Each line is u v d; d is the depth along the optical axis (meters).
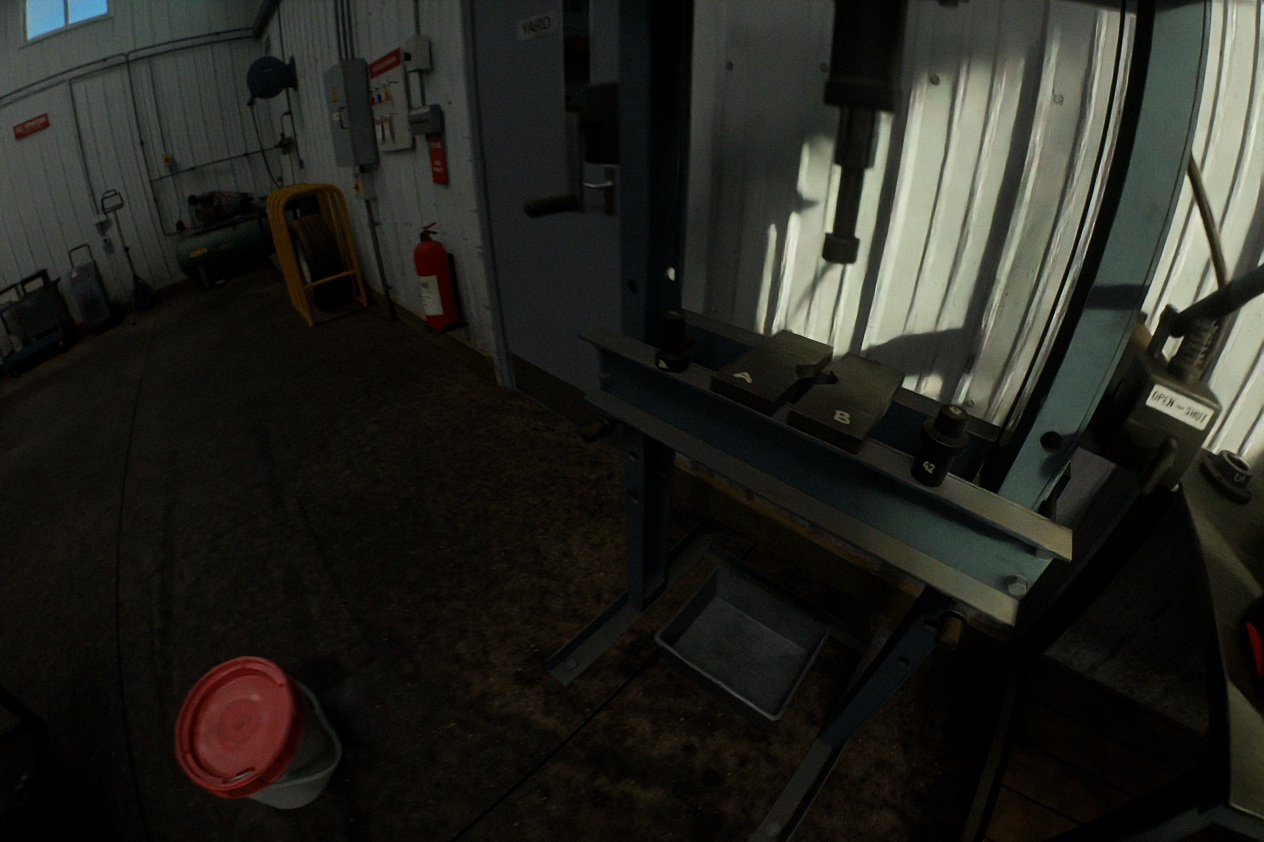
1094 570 0.677
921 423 0.625
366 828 0.722
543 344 1.918
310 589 1.249
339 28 2.031
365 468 1.753
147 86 2.993
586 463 1.820
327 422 2.018
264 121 4.273
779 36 0.803
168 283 4.097
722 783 0.873
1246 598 0.272
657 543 1.233
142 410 2.070
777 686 1.069
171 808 0.604
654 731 0.983
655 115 0.667
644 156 0.628
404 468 1.764
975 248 0.747
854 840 0.735
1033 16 0.491
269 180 4.634
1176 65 0.194
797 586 1.337
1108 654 0.769
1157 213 0.261
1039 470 0.430
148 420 1.984
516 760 0.908
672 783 0.877
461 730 0.956
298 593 1.229
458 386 2.302
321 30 2.348
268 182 4.646
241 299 3.735
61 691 0.704
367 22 1.855
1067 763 0.631
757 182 1.002
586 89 0.639
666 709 1.030
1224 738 0.177
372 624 1.177
